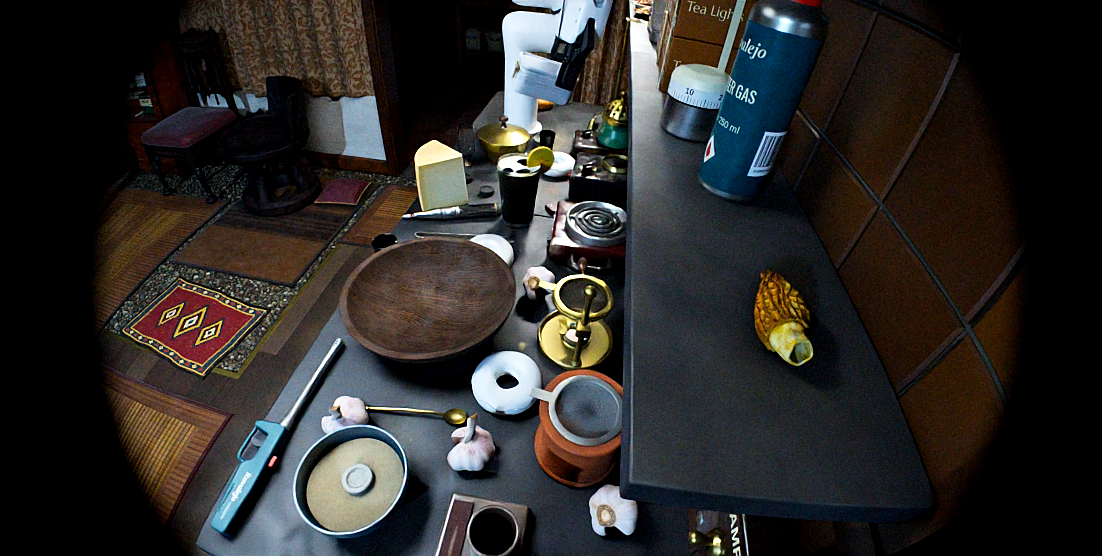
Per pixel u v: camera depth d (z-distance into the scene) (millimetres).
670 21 515
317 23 1976
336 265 1979
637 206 299
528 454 506
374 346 517
